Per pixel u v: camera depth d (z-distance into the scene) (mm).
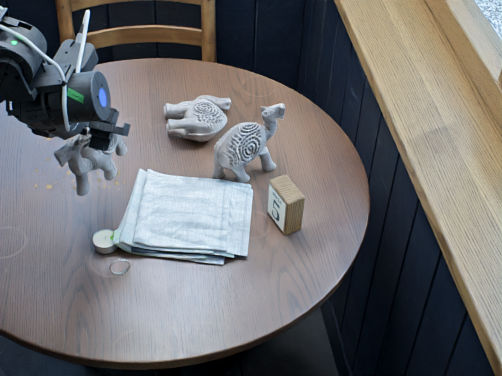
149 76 1540
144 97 1491
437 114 1330
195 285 1168
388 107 1340
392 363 1504
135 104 1474
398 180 1383
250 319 1127
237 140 1272
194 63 1579
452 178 1215
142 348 1084
